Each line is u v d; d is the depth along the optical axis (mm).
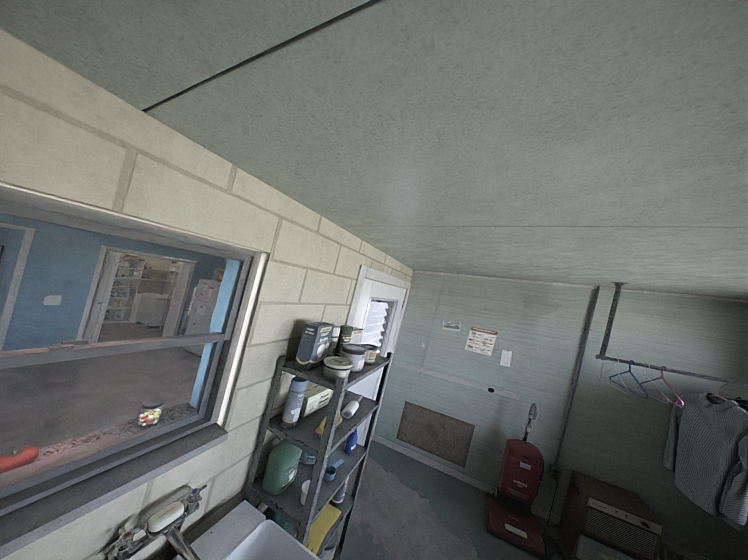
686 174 425
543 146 407
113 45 332
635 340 1662
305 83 349
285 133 475
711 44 234
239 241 705
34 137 371
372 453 2185
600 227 709
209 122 475
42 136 377
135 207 489
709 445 1285
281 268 873
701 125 324
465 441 2032
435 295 2304
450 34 258
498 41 259
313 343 917
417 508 1679
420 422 2211
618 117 330
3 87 341
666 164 408
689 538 1452
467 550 1440
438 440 2125
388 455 2189
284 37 287
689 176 429
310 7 252
